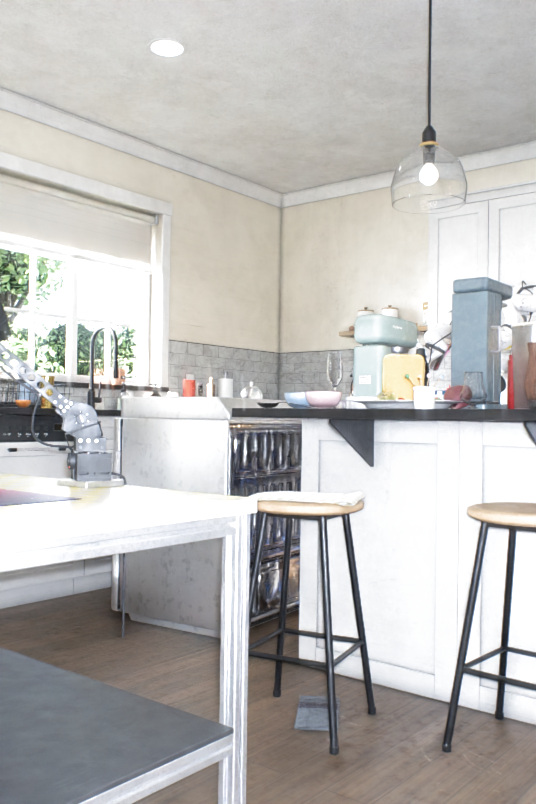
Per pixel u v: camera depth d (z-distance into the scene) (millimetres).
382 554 2629
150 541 1462
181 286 5208
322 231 5796
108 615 3484
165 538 1492
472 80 3922
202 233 5364
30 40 3570
